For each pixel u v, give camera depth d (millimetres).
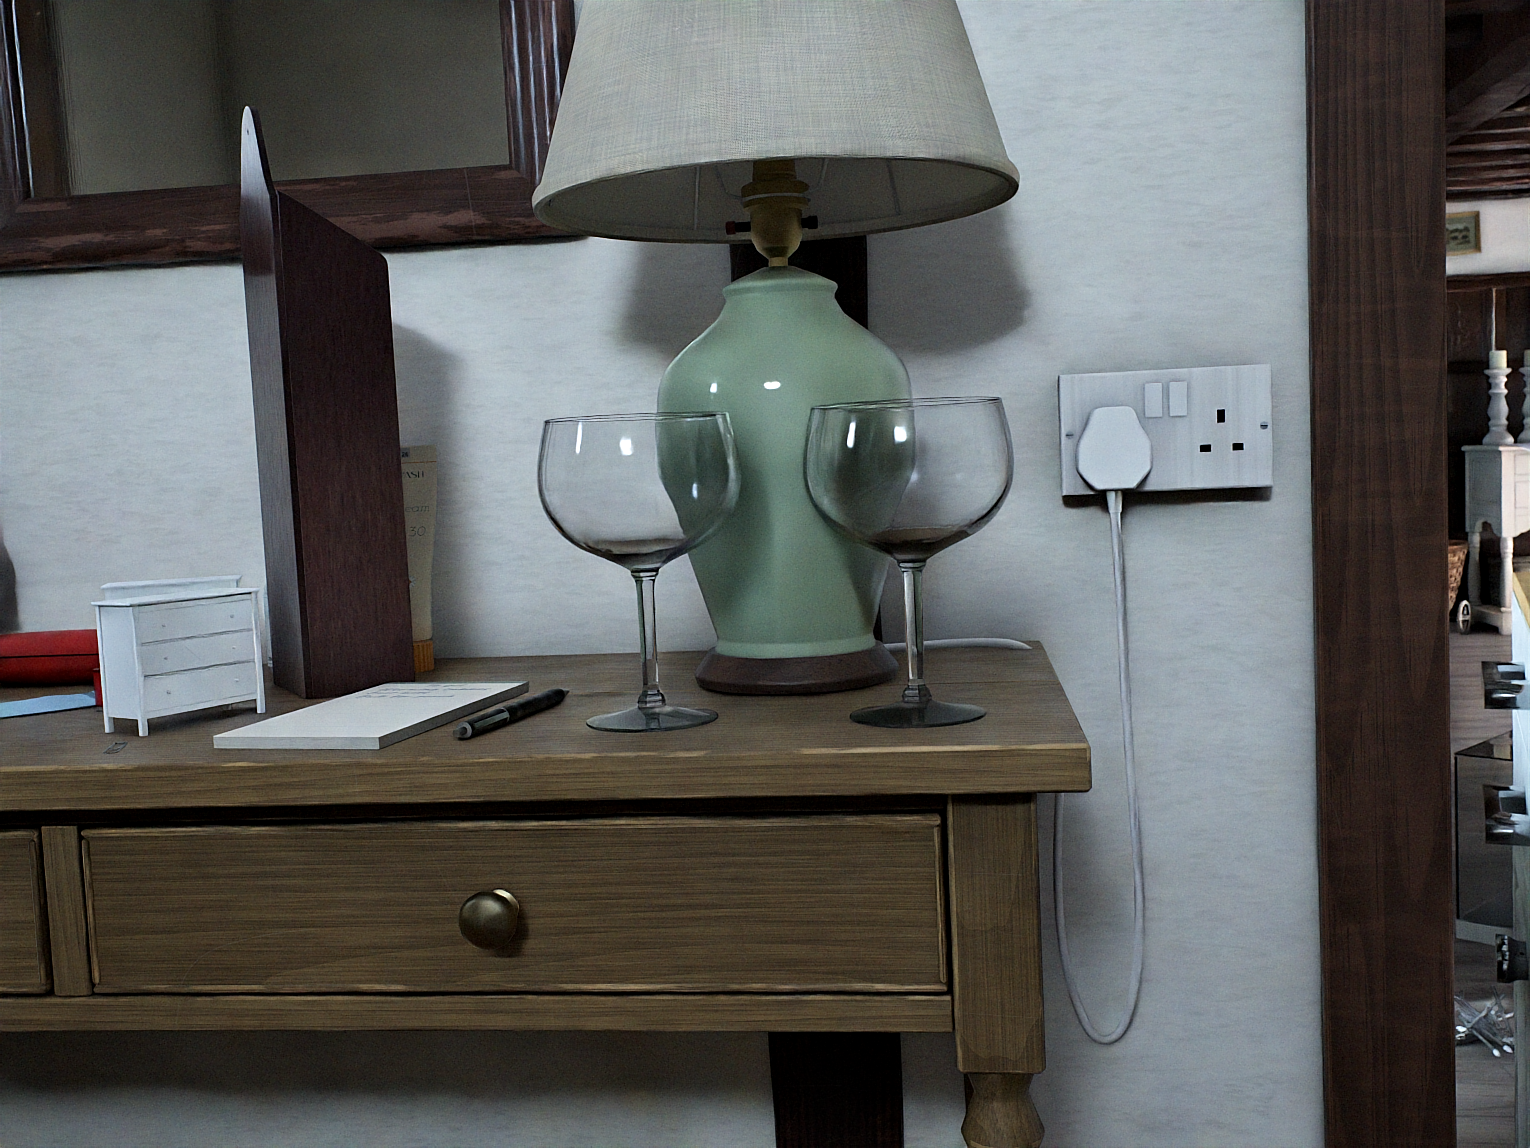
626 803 784
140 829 819
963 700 864
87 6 1180
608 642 1178
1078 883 1146
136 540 1222
